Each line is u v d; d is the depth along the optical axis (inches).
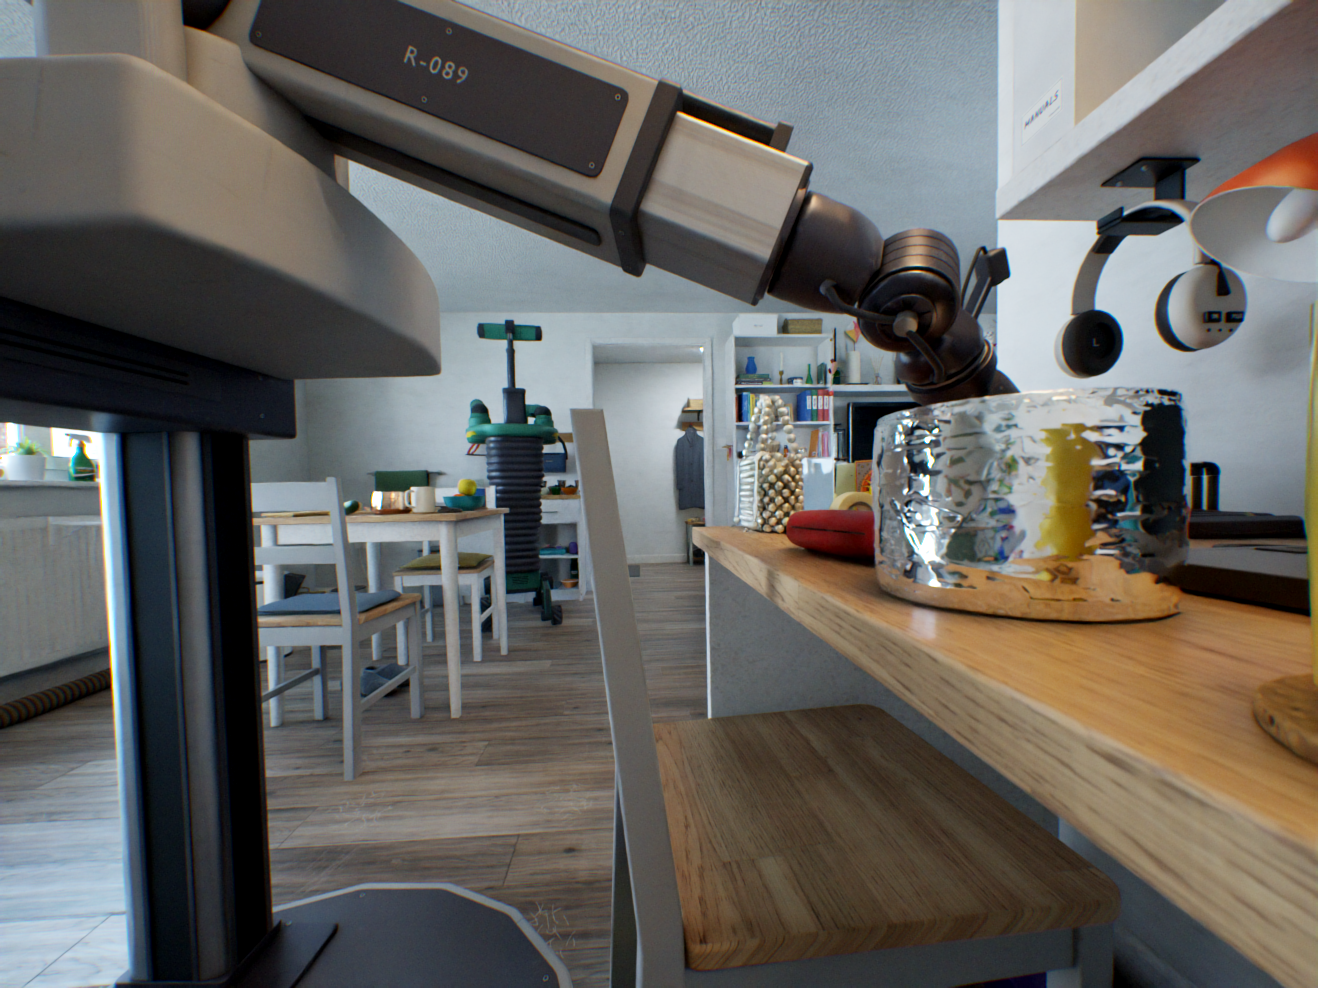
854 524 15.41
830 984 16.12
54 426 19.16
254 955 23.47
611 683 14.62
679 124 13.48
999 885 17.45
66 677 88.82
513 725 69.68
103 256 11.75
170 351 18.57
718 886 17.65
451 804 52.02
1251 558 10.87
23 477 84.10
